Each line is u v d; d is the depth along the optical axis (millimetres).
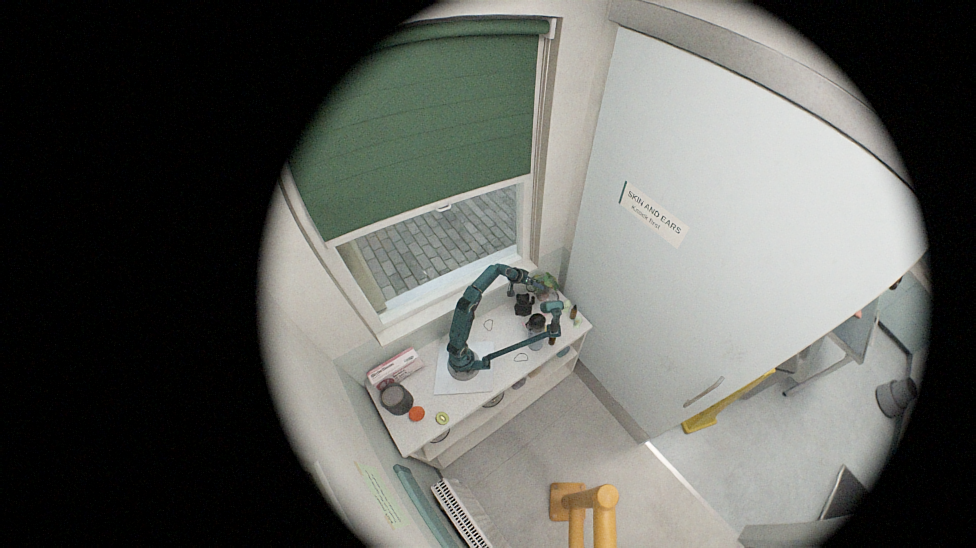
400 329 1264
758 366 1004
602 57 925
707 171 820
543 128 1066
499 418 1928
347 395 978
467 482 1737
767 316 893
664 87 783
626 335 1525
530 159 1150
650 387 1594
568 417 2118
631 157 986
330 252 849
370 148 720
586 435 2067
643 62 785
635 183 1028
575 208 1428
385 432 1176
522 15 747
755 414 2419
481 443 1895
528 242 1557
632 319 1421
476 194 1080
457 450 1755
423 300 1340
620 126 956
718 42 610
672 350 1311
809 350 2553
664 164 909
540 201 1314
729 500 1960
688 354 1246
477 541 1050
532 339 1239
